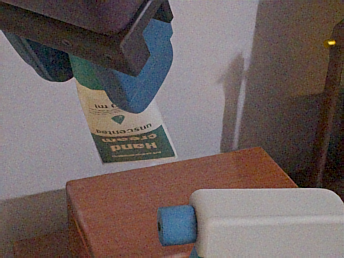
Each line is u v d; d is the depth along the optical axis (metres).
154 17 0.213
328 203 0.252
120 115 0.296
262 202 0.246
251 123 0.658
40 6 0.188
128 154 0.343
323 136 0.576
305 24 0.624
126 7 0.180
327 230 0.246
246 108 0.644
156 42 0.248
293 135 0.696
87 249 0.463
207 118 0.627
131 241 0.447
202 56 0.586
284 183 0.520
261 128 0.668
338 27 0.522
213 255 0.240
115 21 0.180
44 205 0.590
